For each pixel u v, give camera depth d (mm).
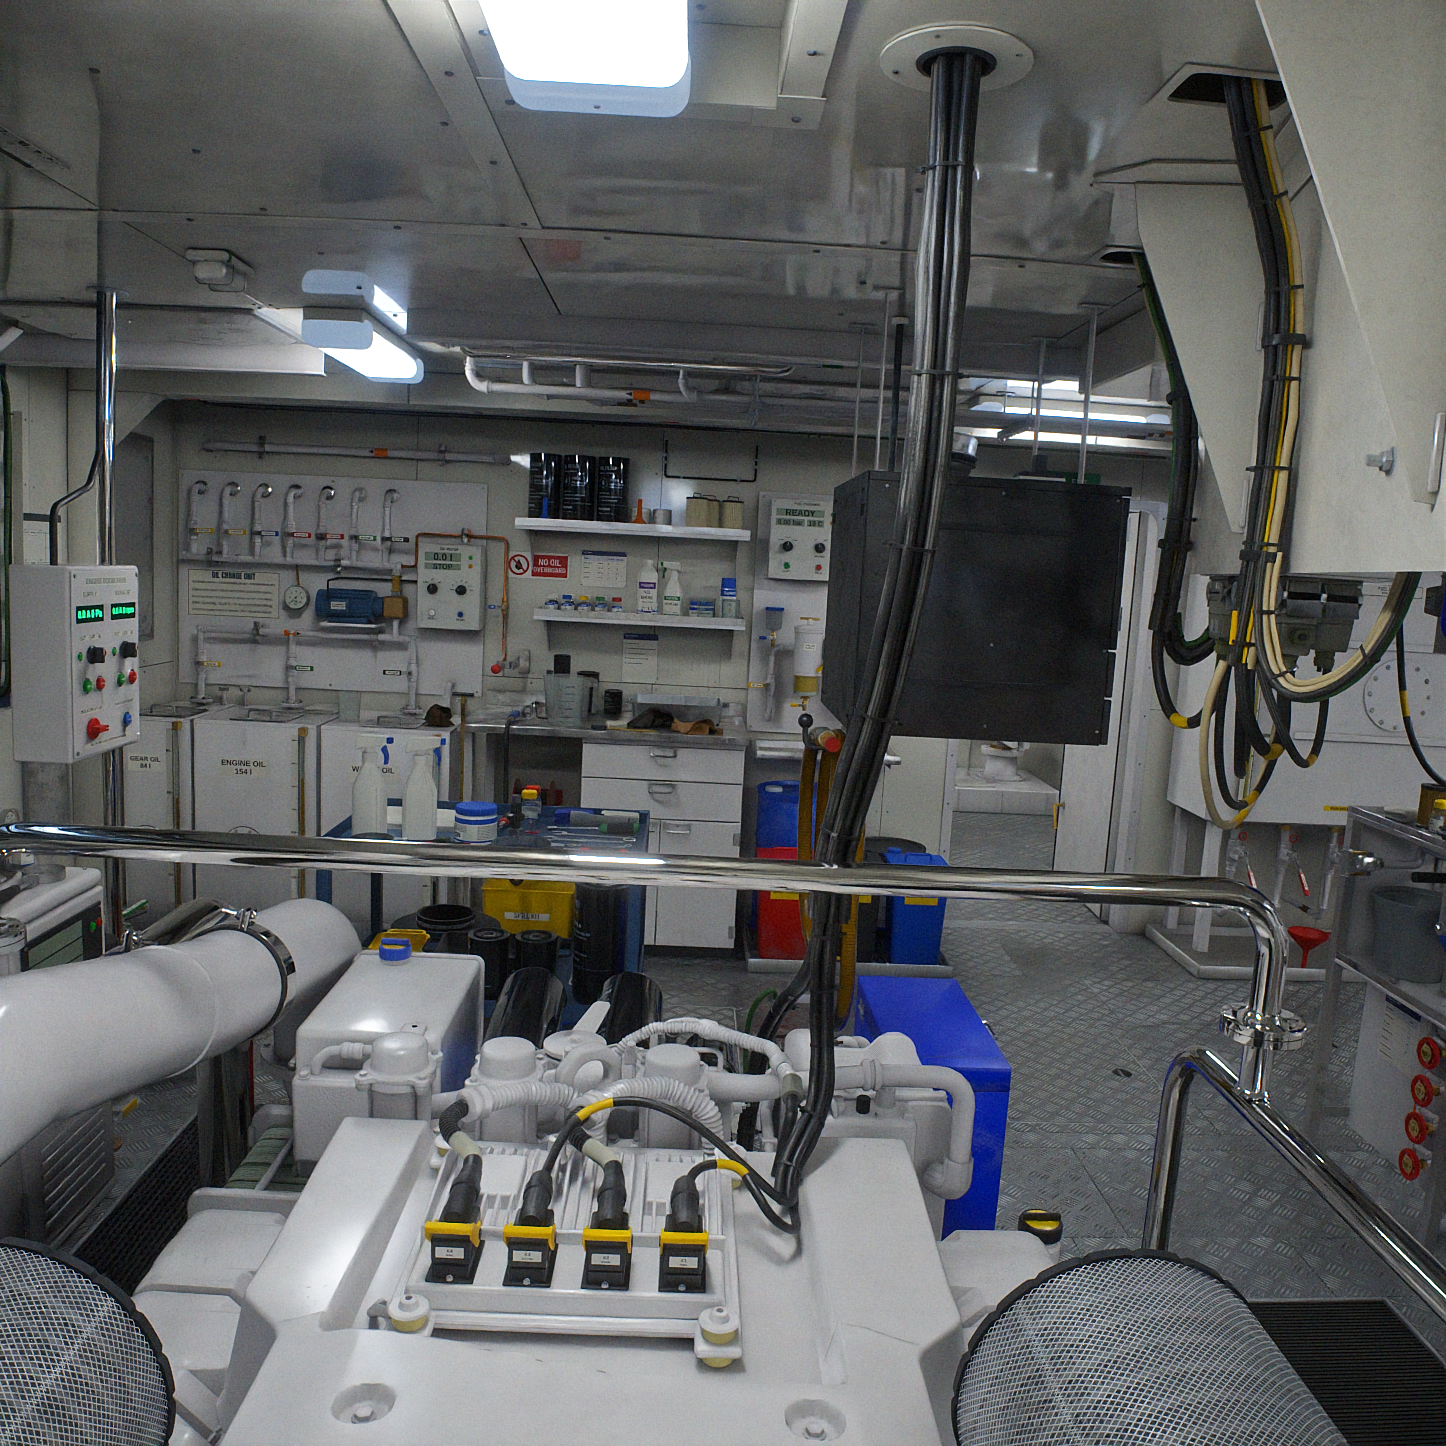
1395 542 1117
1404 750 4724
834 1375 1159
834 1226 1425
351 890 4615
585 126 1634
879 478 2375
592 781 4493
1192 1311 971
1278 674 1435
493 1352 1114
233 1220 1620
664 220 2081
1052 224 1966
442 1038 1936
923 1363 1181
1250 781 4681
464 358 3691
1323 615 1656
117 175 1919
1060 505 2394
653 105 1354
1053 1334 986
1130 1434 845
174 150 1788
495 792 5108
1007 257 2191
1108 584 2419
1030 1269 1611
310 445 4811
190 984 1604
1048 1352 969
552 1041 1933
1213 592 2014
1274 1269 2651
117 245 2394
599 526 4693
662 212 2033
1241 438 1728
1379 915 2932
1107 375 2716
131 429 4114
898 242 2138
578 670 5047
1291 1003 4447
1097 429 3659
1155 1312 967
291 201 2050
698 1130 1464
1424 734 4717
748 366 3206
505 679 5042
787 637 5042
